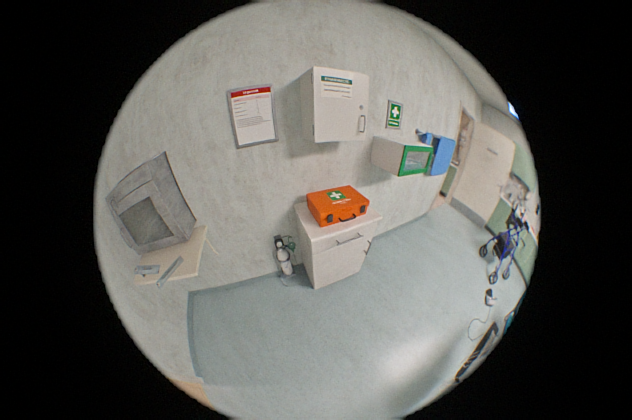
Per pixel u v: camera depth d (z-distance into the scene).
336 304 1.236
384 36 0.415
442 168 1.418
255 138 0.674
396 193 1.459
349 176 1.078
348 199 0.875
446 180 2.611
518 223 0.587
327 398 0.509
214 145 0.605
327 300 1.272
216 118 0.530
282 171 0.856
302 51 0.453
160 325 0.470
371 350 0.853
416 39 0.390
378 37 0.426
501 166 1.090
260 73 0.475
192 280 1.062
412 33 0.339
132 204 0.357
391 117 0.876
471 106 1.078
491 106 0.862
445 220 2.134
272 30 0.306
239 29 0.227
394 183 1.344
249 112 0.580
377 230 1.760
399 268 1.500
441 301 1.075
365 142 0.946
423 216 2.200
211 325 0.959
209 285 1.194
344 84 0.495
